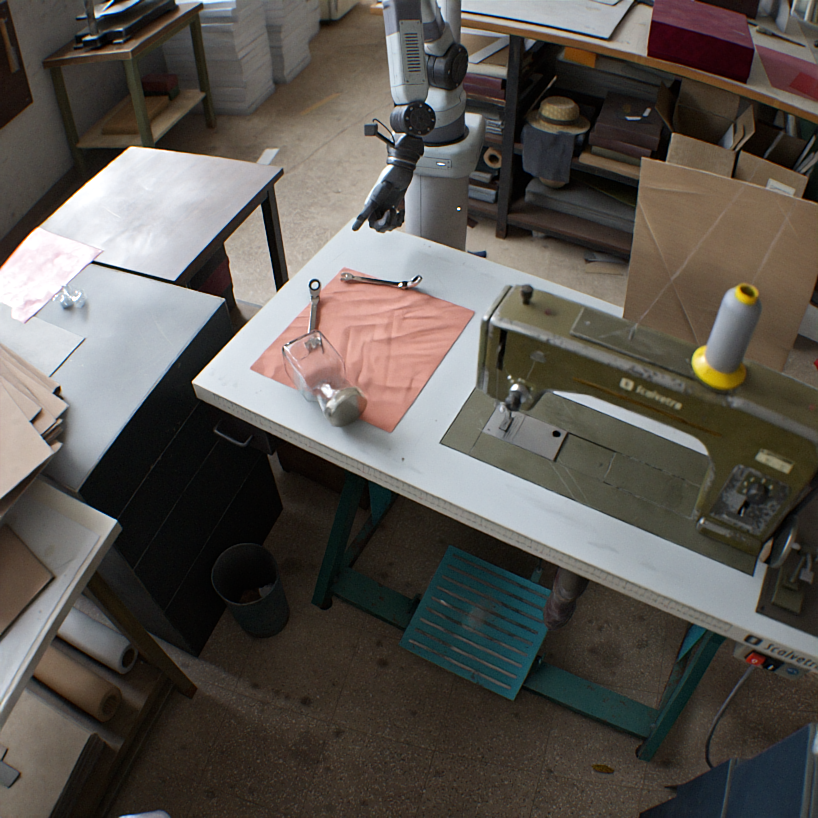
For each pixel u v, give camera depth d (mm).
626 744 1482
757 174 1978
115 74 3096
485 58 2175
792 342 1013
